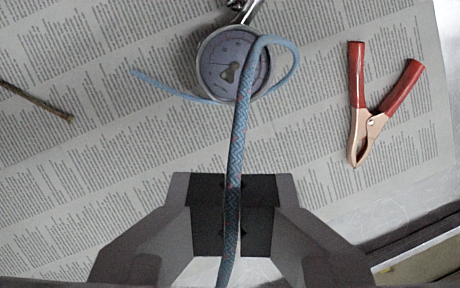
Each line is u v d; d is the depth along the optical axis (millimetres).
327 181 313
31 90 253
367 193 323
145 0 245
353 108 286
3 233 286
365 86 289
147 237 75
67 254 301
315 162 305
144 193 292
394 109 282
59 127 265
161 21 251
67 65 251
